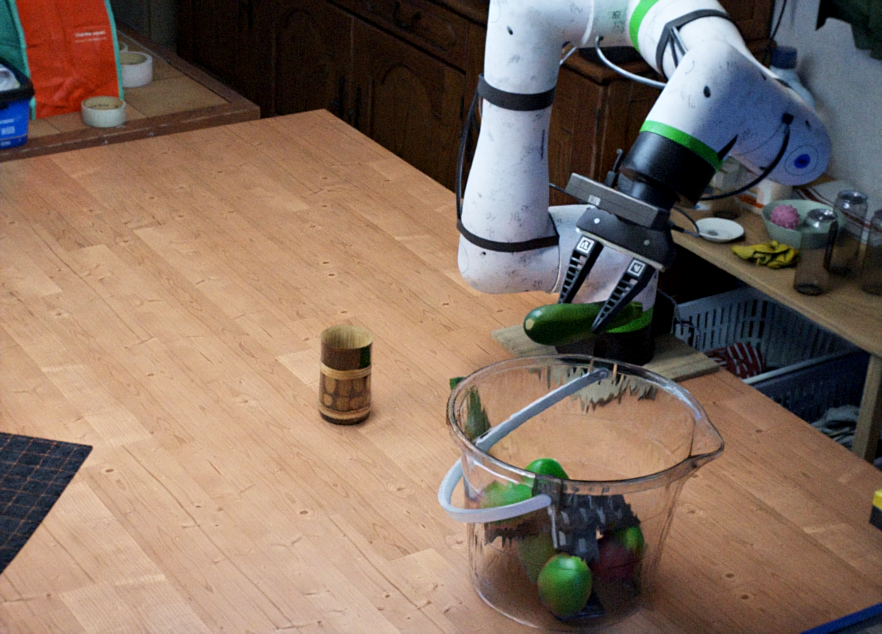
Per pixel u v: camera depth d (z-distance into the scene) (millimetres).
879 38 3759
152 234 3186
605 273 2718
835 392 4240
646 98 4083
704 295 4492
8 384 2698
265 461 2542
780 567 2373
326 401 2628
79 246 3129
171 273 3053
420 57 4572
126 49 4190
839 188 4079
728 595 2312
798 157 2174
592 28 2486
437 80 4532
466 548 2377
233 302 2970
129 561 2315
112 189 3351
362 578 2306
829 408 4075
